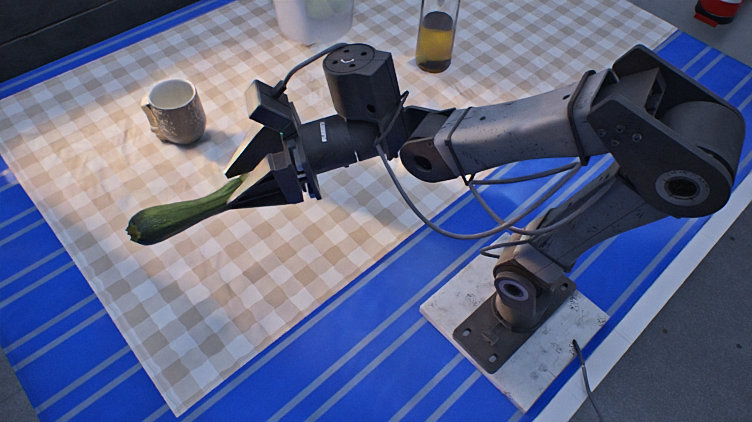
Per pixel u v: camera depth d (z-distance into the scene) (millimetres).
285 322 734
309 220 836
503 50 1110
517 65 1083
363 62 546
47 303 736
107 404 661
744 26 2141
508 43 1125
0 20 1051
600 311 747
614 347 736
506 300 656
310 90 1013
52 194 844
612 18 1195
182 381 680
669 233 851
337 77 542
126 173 876
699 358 1572
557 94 468
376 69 532
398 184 563
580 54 1113
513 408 679
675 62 1112
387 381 692
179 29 1106
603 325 752
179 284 761
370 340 724
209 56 1059
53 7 1105
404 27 1142
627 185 447
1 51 1081
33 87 986
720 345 1599
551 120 443
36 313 727
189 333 718
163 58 1049
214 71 1033
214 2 1168
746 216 1894
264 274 776
